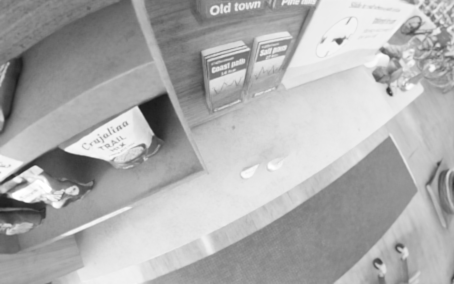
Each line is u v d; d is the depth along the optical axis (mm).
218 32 317
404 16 510
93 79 126
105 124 207
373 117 783
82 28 149
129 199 318
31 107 109
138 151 290
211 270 1198
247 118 690
